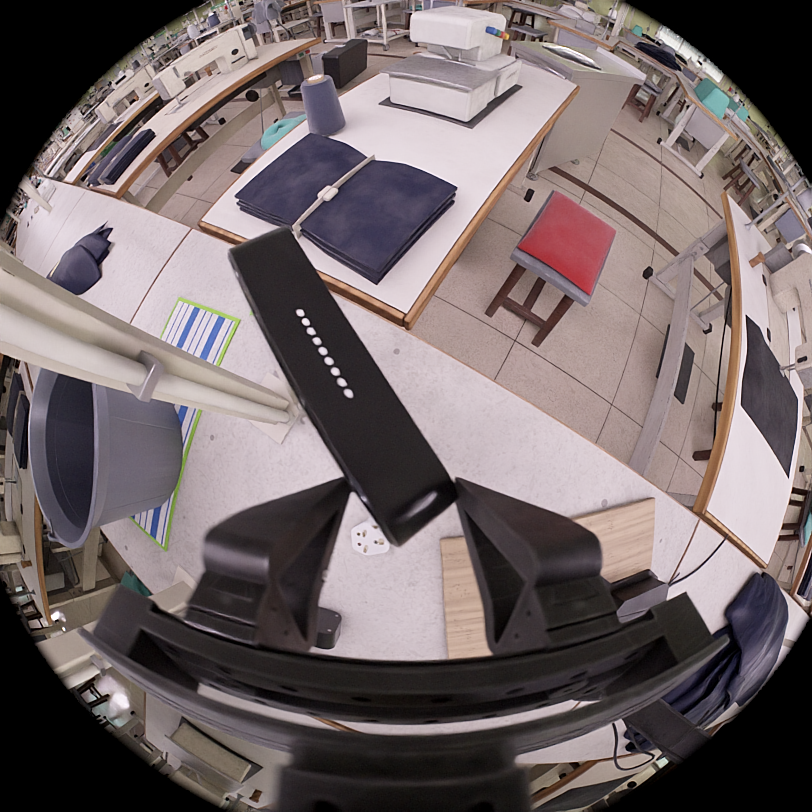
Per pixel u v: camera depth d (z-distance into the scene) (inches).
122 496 11.74
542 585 2.53
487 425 18.26
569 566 2.54
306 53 30.79
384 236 18.15
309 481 17.87
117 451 11.19
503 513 3.64
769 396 17.78
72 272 18.58
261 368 18.83
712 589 15.87
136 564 16.75
